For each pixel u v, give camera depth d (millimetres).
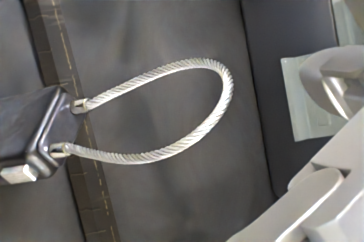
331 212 136
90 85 337
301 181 151
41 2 308
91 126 317
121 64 353
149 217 354
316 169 156
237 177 408
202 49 400
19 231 299
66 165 321
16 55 309
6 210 295
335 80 285
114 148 343
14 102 277
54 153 255
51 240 310
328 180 145
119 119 348
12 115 271
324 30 400
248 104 424
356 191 136
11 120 269
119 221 339
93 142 317
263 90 424
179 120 379
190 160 381
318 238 136
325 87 289
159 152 223
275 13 415
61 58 311
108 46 349
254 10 423
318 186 145
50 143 257
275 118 421
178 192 371
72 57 314
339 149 153
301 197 146
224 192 398
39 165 257
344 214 134
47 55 311
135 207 348
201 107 393
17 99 277
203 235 381
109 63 348
